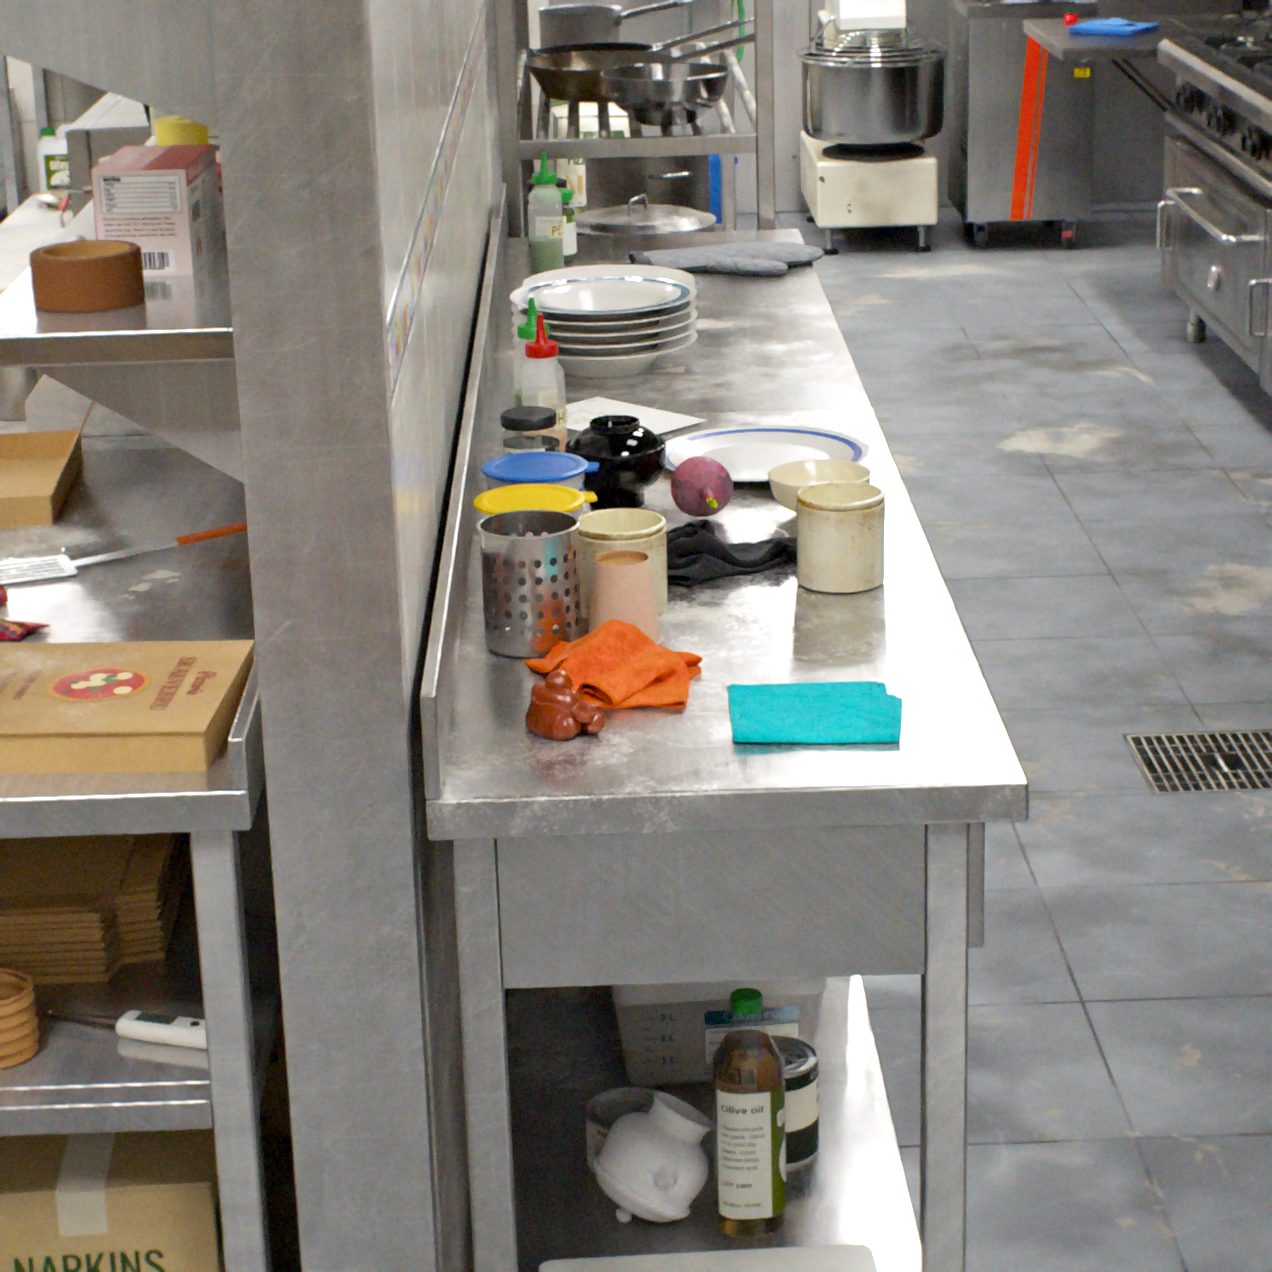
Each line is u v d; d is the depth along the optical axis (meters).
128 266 2.548
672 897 2.594
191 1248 2.851
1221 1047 3.964
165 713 2.652
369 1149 2.588
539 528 2.960
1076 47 7.994
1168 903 4.432
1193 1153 3.682
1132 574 6.058
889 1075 3.913
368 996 2.540
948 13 10.112
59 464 3.688
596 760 2.622
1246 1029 4.014
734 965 2.616
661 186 6.281
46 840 3.113
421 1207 2.608
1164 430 7.201
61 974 2.950
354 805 2.483
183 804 2.578
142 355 2.468
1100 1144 3.712
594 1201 3.230
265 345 2.354
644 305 4.037
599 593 2.911
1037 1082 3.881
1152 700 5.312
